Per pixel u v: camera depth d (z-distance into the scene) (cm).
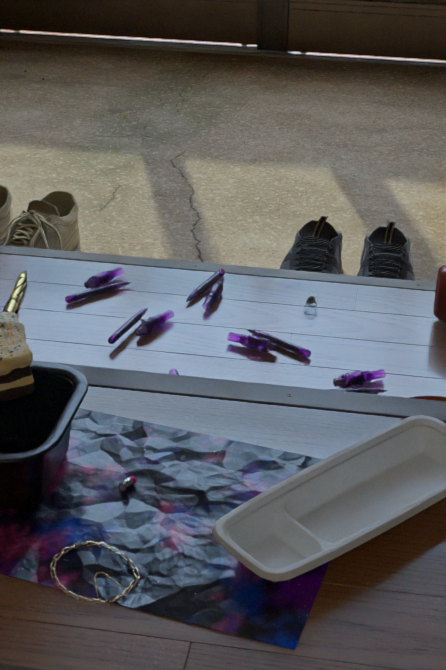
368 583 82.4
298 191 225.5
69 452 95.3
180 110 264.3
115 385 104.0
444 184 229.2
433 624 79.0
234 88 278.0
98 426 98.5
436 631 78.5
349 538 82.5
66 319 147.5
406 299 153.0
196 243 205.3
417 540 86.5
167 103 268.3
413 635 78.1
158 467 93.7
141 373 105.8
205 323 147.0
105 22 308.1
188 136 250.3
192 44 307.9
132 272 158.8
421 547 85.8
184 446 96.2
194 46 306.3
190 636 77.8
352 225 212.4
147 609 79.8
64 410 88.7
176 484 91.8
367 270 184.1
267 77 285.4
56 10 308.7
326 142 248.1
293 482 88.2
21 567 83.3
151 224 211.9
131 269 159.5
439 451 94.5
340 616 79.6
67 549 85.1
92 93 273.8
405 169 235.6
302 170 234.6
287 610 79.9
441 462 94.3
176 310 149.8
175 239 206.6
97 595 80.6
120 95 272.8
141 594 81.1
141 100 269.9
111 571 83.1
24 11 310.3
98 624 78.7
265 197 222.8
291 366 138.4
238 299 152.5
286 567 79.8
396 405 101.7
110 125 255.6
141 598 80.7
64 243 196.4
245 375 136.5
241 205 219.5
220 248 203.7
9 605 80.2
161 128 254.3
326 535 86.5
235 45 306.6
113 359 139.3
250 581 82.3
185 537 86.3
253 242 205.9
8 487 86.6
